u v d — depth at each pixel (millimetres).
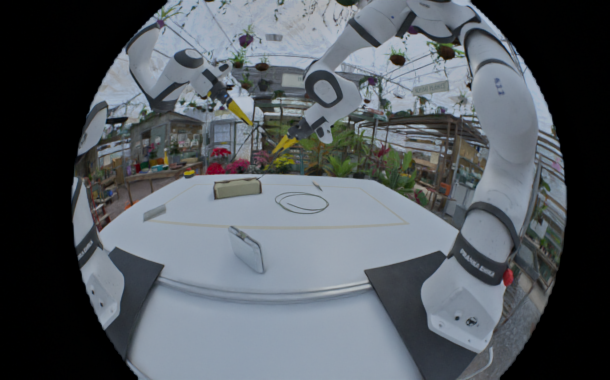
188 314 146
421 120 3129
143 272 141
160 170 1039
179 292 175
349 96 345
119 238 176
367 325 194
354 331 185
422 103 2532
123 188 2224
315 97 333
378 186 1151
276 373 110
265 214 530
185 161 1322
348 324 198
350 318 209
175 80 154
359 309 226
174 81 154
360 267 331
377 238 454
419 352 113
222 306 189
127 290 79
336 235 454
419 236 476
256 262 266
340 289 251
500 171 111
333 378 111
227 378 79
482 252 116
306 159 5299
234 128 5941
